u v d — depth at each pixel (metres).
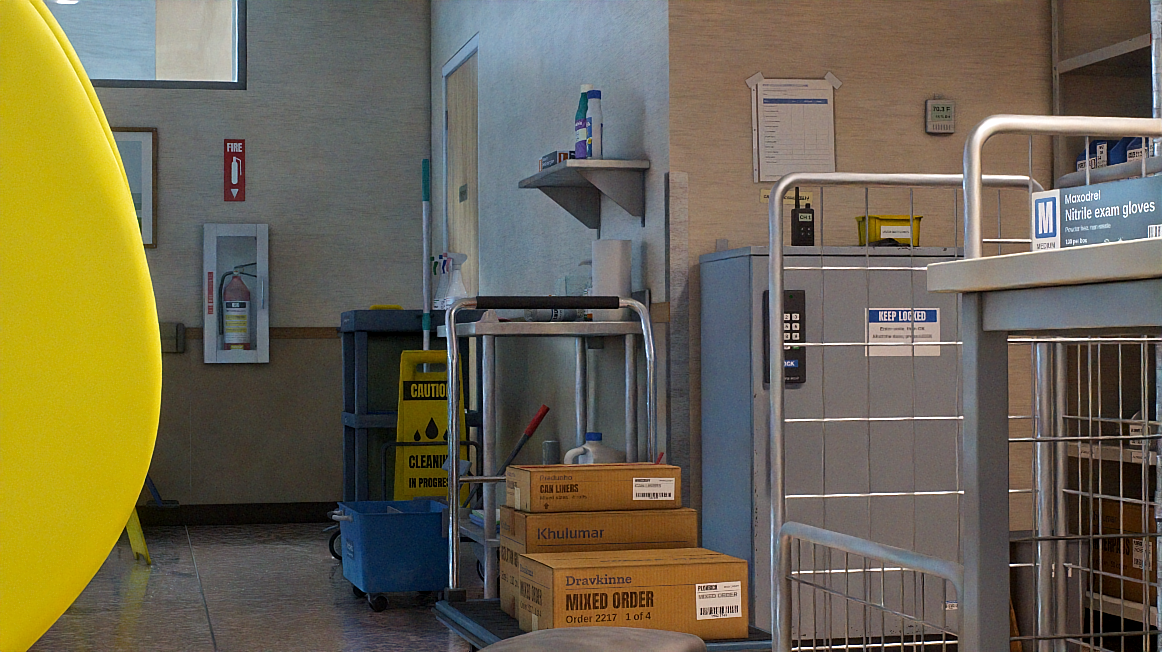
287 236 9.565
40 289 0.473
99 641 5.583
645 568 4.117
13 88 0.458
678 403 5.316
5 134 0.460
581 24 6.385
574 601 4.074
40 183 0.466
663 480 4.509
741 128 5.369
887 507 4.926
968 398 1.996
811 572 2.847
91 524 0.497
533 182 5.965
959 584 2.186
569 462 5.568
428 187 7.049
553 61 6.822
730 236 5.357
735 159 5.364
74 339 0.480
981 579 1.975
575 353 6.174
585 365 6.168
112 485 0.497
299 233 9.577
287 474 9.545
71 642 5.564
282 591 6.766
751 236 5.370
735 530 4.997
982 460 1.977
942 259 4.968
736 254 4.968
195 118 9.478
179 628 5.849
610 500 4.473
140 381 0.493
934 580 4.950
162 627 5.872
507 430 7.697
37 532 0.489
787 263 4.879
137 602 6.473
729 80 5.364
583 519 4.422
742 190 5.367
